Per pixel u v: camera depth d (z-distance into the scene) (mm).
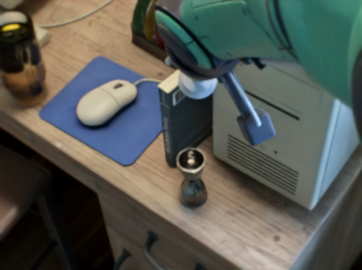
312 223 977
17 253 1802
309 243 971
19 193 1370
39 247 1811
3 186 1380
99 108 1074
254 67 829
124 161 1052
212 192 1016
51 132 1098
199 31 441
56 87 1159
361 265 1747
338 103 795
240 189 1018
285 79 807
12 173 1401
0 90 1159
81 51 1211
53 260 1786
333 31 241
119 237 1218
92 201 1898
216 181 1028
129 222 1131
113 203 1118
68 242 1620
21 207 1353
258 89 856
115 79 1160
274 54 349
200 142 1069
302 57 275
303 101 814
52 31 1247
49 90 1155
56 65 1192
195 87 749
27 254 1799
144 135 1082
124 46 1215
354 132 970
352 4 224
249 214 990
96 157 1063
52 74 1178
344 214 1187
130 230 1155
